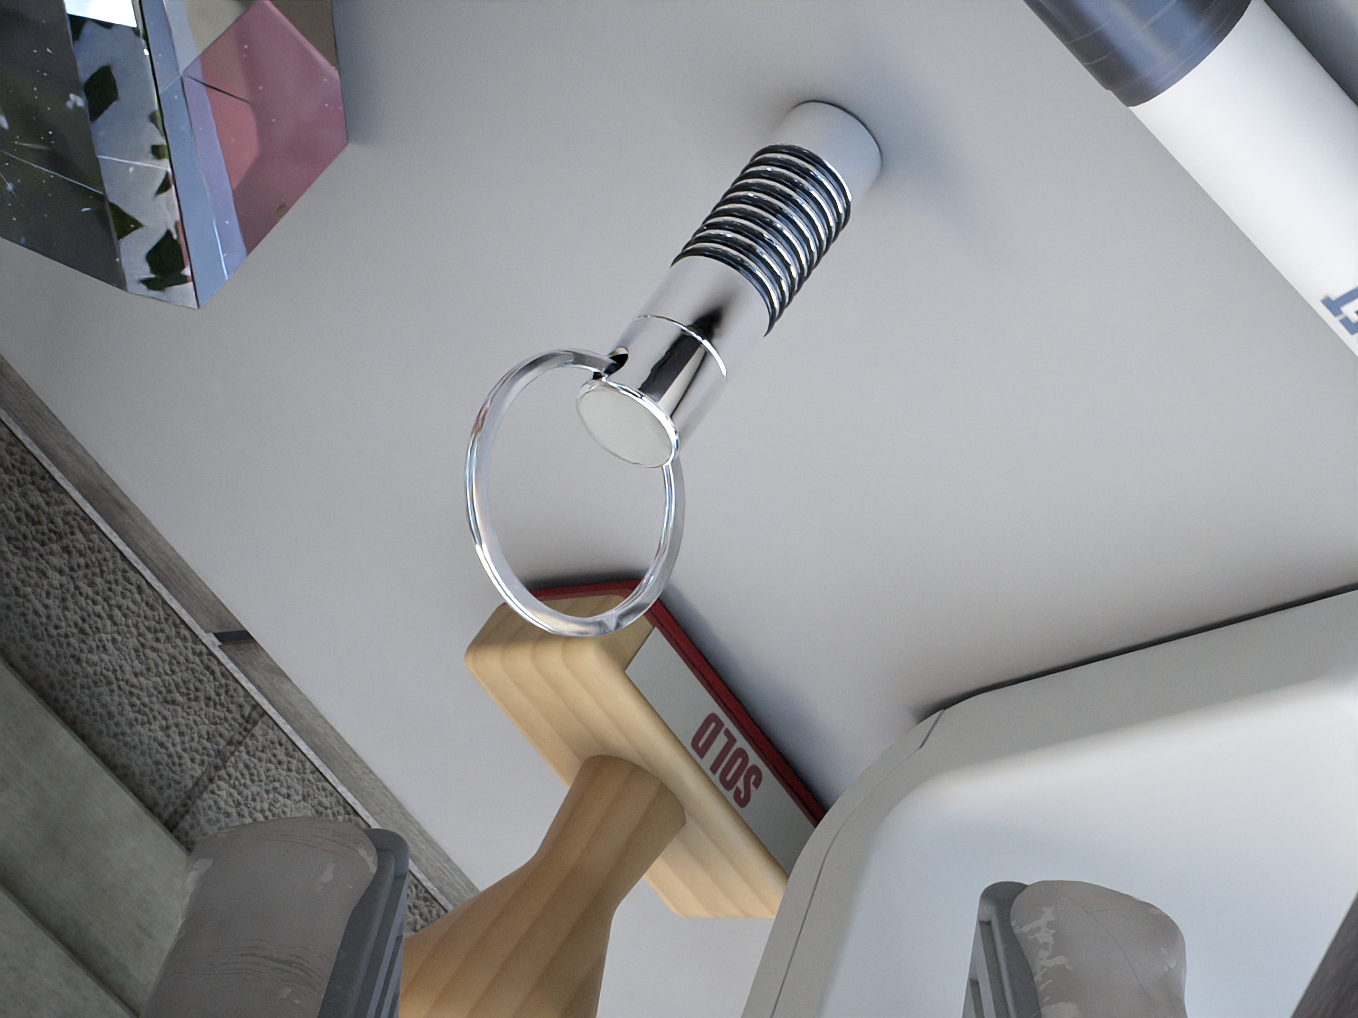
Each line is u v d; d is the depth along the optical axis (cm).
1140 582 37.3
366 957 17.4
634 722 41.8
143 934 209.0
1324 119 28.8
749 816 43.1
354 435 42.7
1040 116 32.0
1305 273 29.5
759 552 40.4
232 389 43.2
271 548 46.2
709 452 39.2
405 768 49.7
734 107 34.0
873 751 42.9
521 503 42.1
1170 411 34.6
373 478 43.4
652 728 41.9
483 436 29.2
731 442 38.8
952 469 37.2
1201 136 28.7
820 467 38.4
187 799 214.2
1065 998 17.9
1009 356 35.1
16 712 201.7
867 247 34.8
